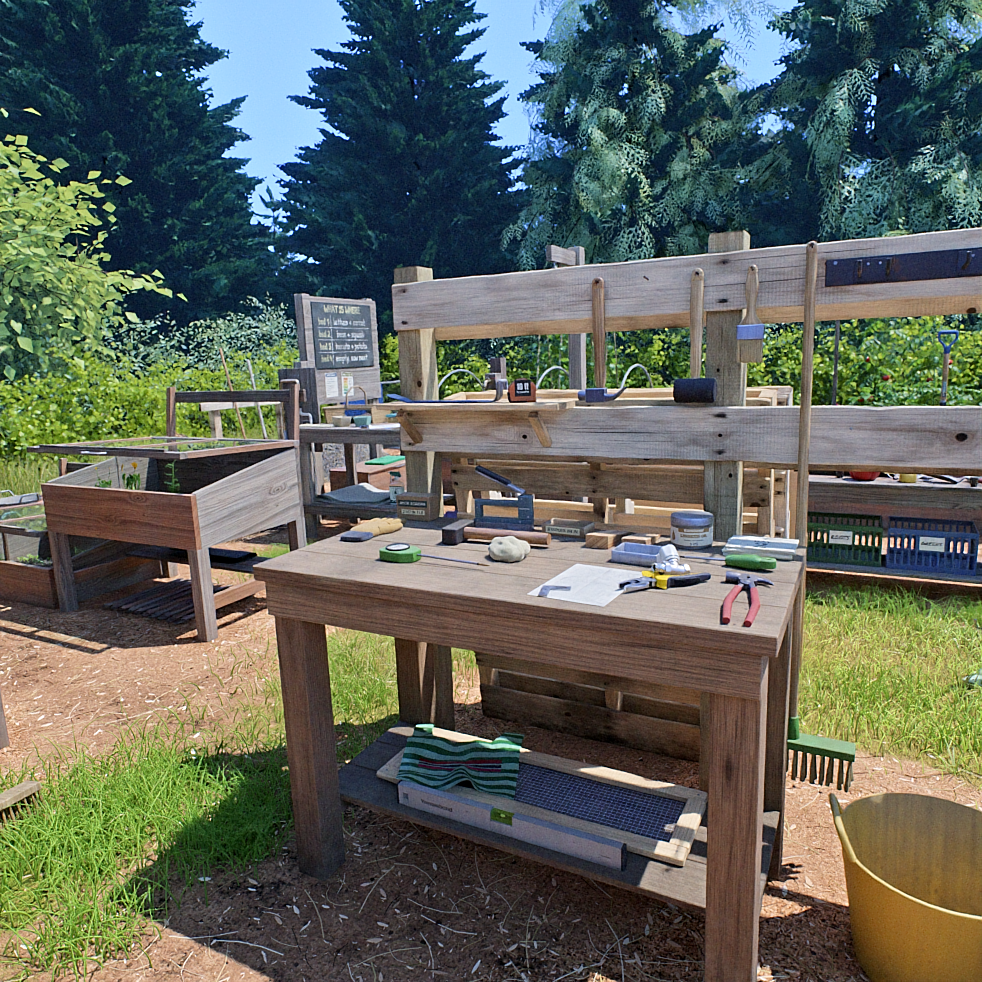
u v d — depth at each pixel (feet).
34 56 46.034
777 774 5.861
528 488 7.623
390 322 47.638
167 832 6.759
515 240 53.438
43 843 6.634
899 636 10.839
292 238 56.608
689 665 4.274
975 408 5.244
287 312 53.147
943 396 18.257
